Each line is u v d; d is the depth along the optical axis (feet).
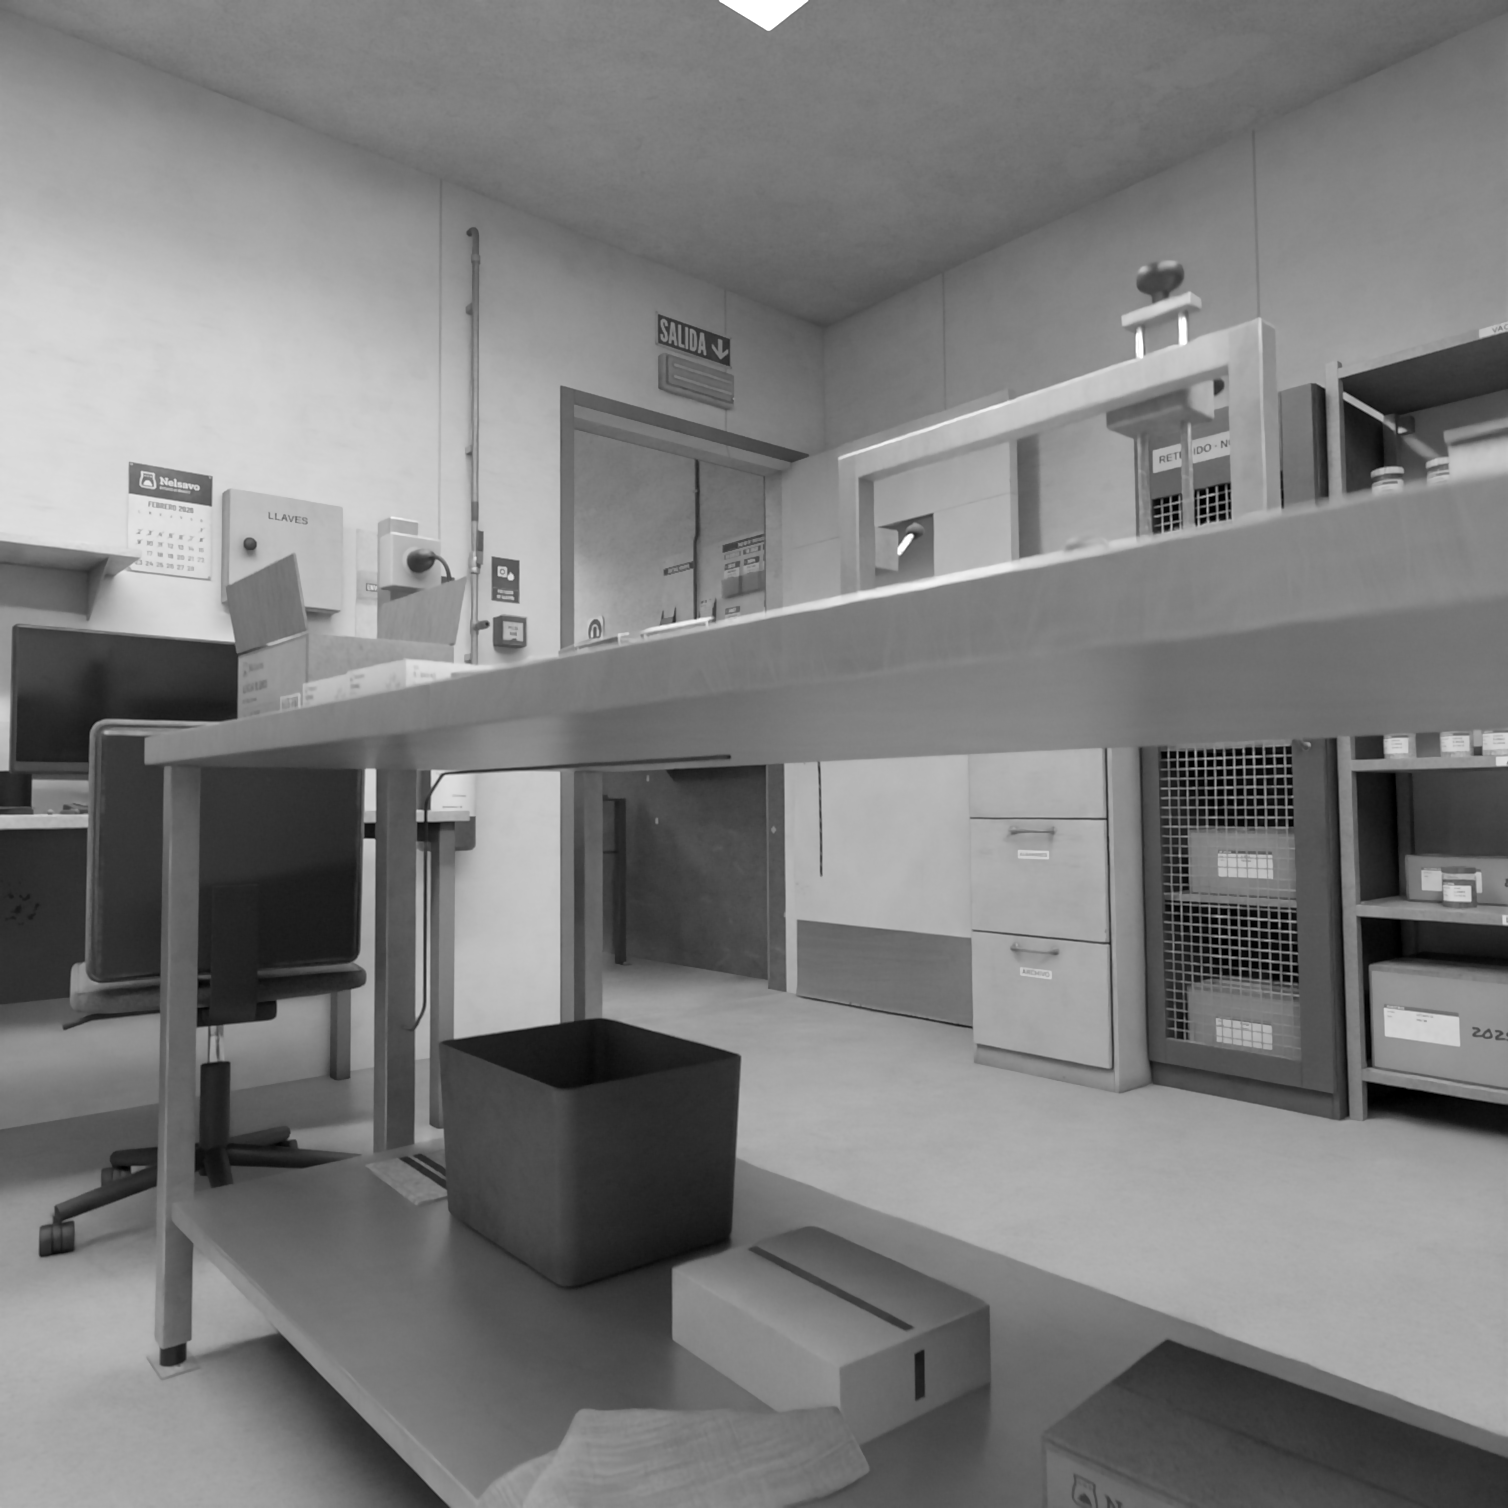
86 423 9.175
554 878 11.917
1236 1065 9.050
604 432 13.258
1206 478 9.363
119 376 9.350
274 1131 7.495
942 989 12.358
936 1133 8.275
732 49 9.453
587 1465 2.779
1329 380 8.793
